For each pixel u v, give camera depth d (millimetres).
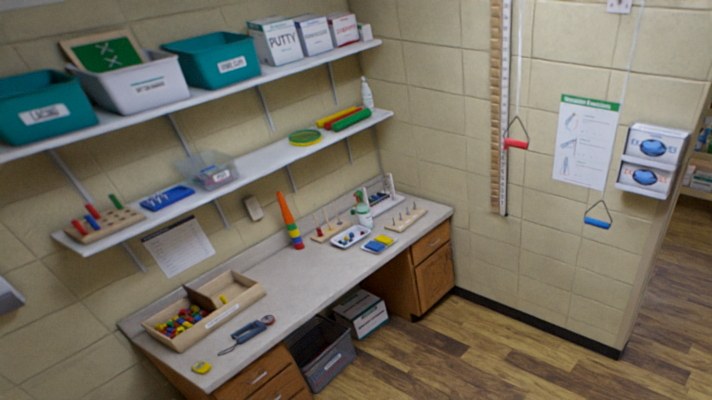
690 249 3833
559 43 1899
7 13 1440
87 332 1978
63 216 1747
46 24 1516
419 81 2397
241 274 2308
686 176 4170
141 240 1996
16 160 1586
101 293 1958
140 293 2088
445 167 2695
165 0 1735
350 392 2863
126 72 1548
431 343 3140
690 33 1642
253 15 1996
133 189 1894
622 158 1978
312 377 2955
